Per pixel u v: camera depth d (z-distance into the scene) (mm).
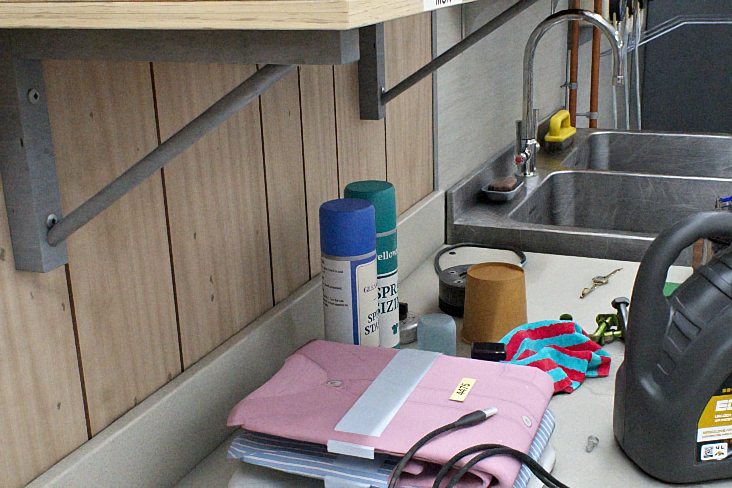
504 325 1269
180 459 986
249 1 530
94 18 574
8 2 596
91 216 746
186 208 997
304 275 1267
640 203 2112
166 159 700
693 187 2060
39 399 819
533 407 915
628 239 1667
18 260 774
